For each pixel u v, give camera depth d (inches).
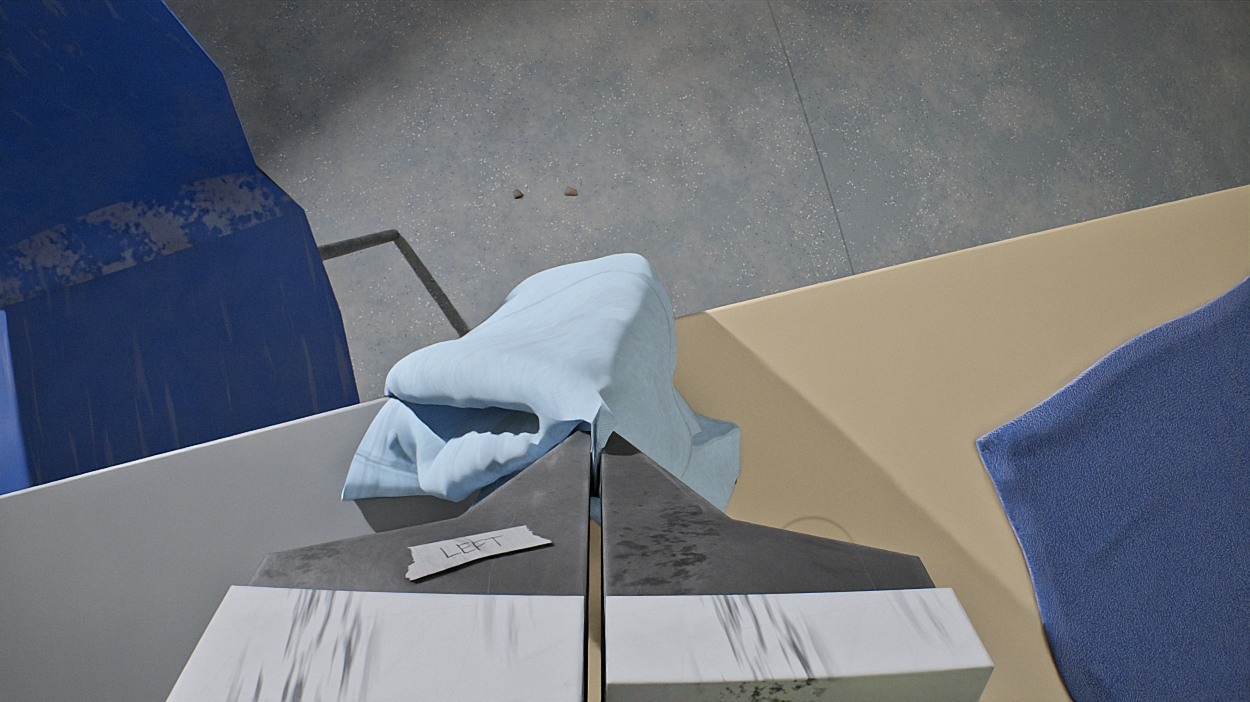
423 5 47.59
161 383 27.13
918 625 2.73
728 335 17.96
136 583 15.90
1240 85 54.89
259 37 46.20
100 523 15.94
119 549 15.93
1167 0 54.80
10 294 26.60
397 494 16.39
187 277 27.89
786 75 49.80
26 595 15.54
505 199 46.88
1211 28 55.15
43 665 15.42
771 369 17.99
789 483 17.76
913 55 51.10
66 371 26.73
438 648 2.59
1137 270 19.46
